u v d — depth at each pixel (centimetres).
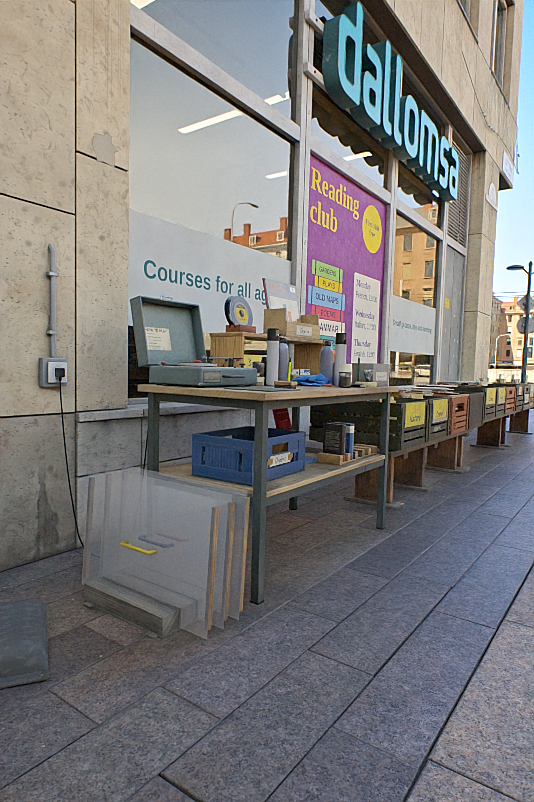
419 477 364.7
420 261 670.1
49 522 222.7
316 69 435.1
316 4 428.7
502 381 642.1
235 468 196.5
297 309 298.5
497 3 819.2
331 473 222.8
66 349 224.0
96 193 231.1
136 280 283.5
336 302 469.4
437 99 622.6
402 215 581.3
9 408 205.3
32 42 203.3
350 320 494.2
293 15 395.3
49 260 215.0
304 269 412.9
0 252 198.5
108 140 234.4
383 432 270.5
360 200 495.1
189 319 243.1
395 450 284.9
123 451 251.3
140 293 286.3
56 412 222.1
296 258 403.1
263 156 797.9
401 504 316.9
